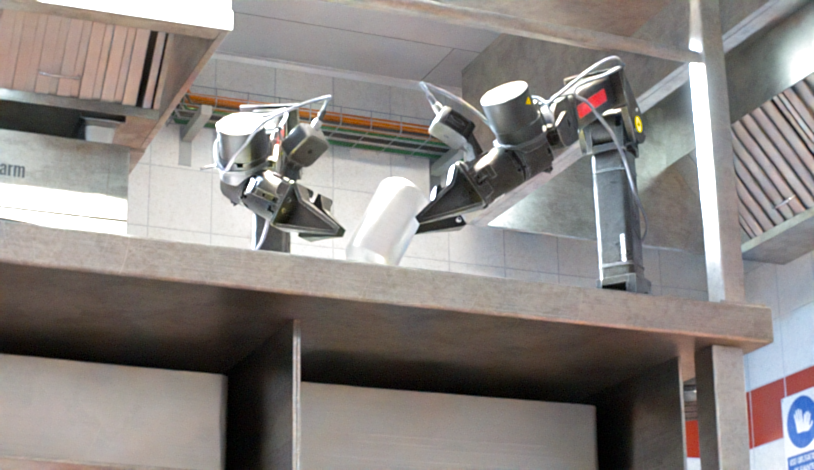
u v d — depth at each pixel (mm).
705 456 1698
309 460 1707
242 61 5209
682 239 5091
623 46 1793
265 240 2376
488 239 5365
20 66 3894
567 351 1730
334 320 1603
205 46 3674
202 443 1667
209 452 1667
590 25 2015
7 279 1463
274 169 2151
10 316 1578
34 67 3918
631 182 2256
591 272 5483
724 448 1678
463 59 5261
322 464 1712
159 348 1698
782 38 4612
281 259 1520
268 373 1649
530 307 1609
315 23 4996
